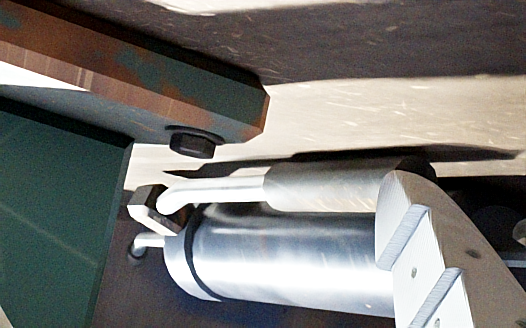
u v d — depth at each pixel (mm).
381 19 326
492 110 389
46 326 434
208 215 684
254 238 626
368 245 535
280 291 615
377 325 816
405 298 147
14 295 429
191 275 691
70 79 386
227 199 599
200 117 404
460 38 326
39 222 436
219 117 405
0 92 432
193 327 1004
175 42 400
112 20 396
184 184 638
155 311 1063
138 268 1111
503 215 506
